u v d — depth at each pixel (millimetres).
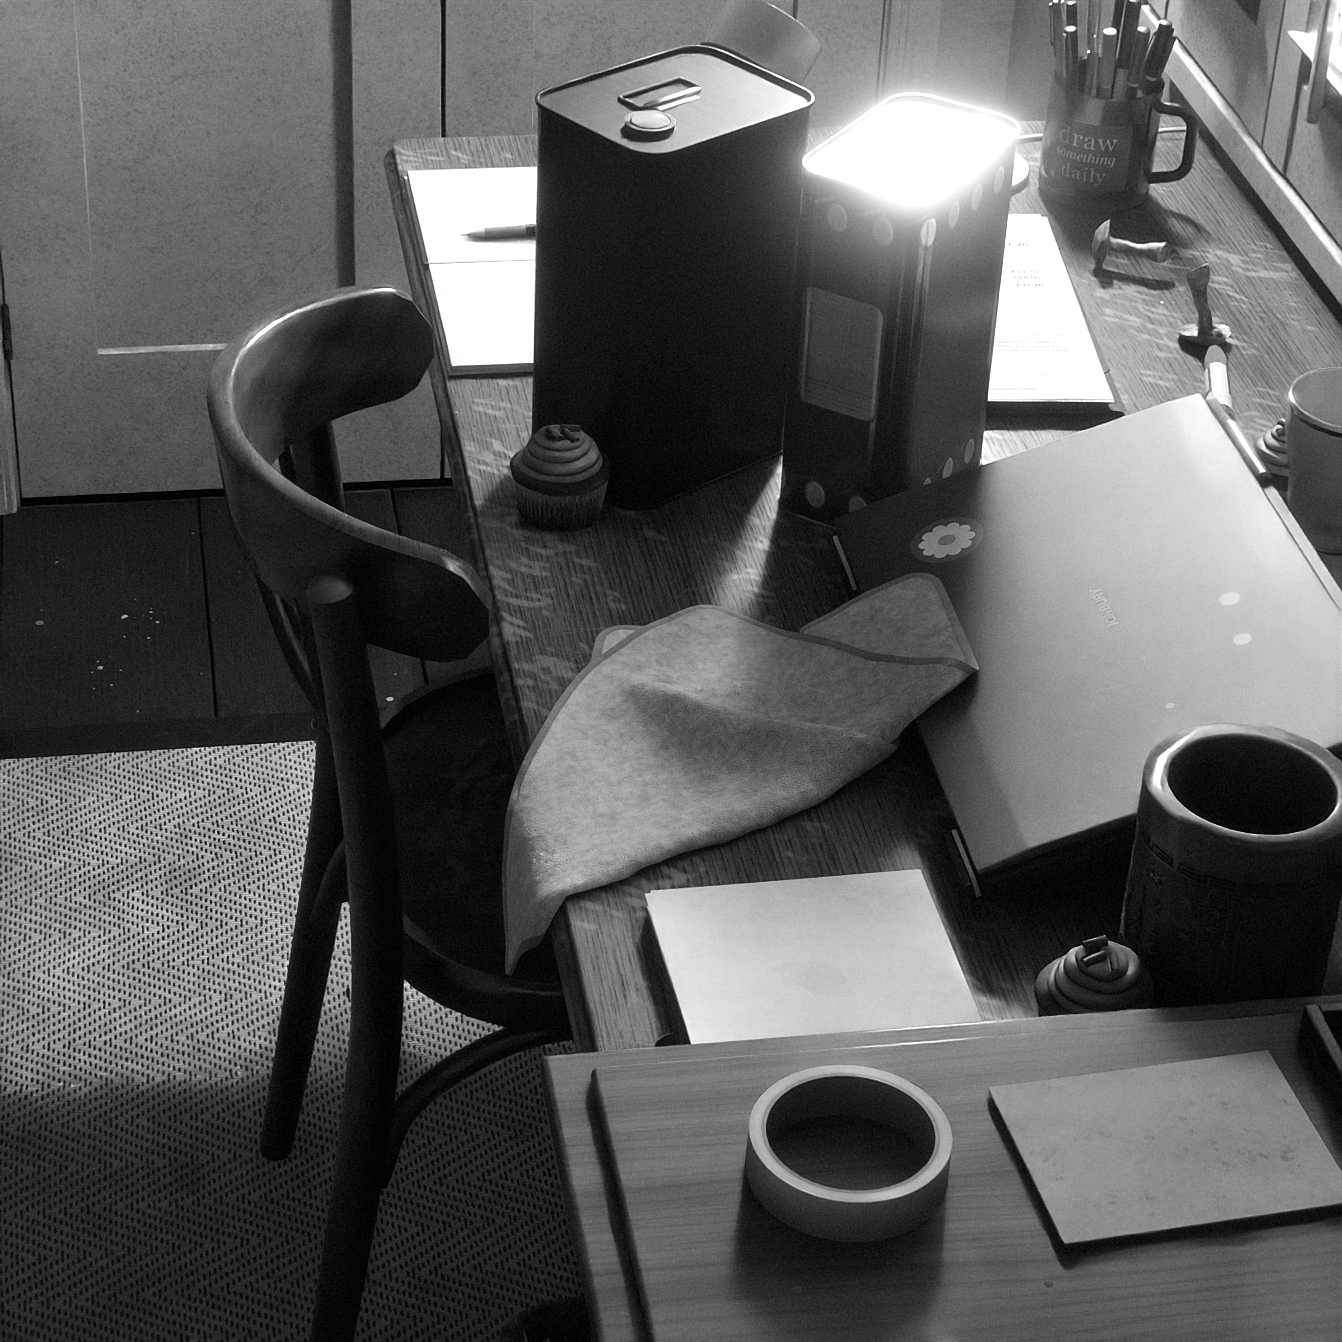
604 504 2044
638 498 2035
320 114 3211
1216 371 2202
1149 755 1599
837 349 1961
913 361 1951
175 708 3086
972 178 1934
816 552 2006
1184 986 1597
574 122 1931
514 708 1856
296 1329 2388
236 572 3301
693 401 2022
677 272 1956
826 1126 1429
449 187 2419
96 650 3166
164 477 3403
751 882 1711
